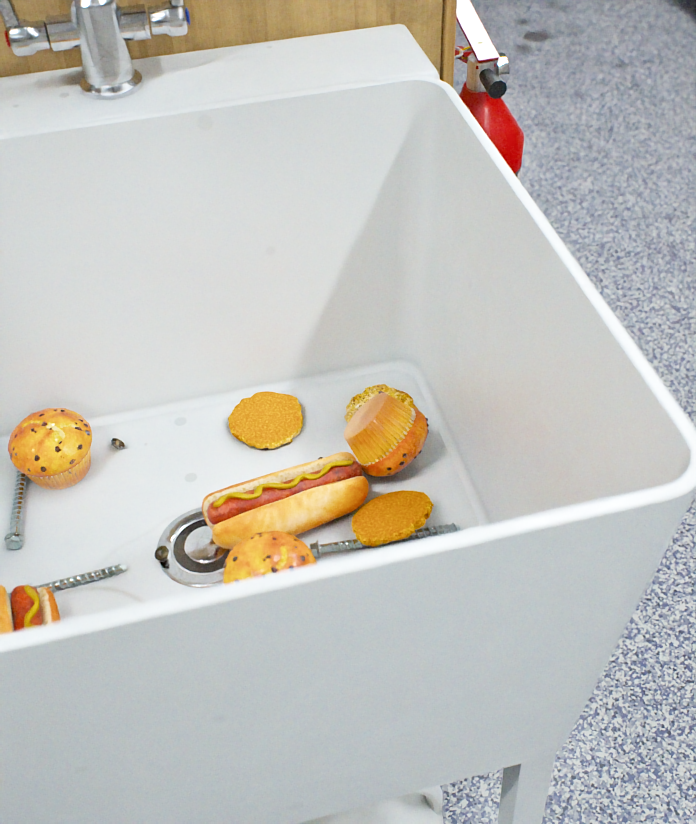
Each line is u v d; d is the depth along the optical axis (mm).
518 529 459
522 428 732
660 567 1473
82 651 438
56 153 764
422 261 911
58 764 519
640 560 516
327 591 455
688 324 1882
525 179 2276
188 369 942
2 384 898
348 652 508
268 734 561
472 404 843
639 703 1313
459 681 575
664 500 473
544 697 630
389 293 943
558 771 1248
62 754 512
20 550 844
